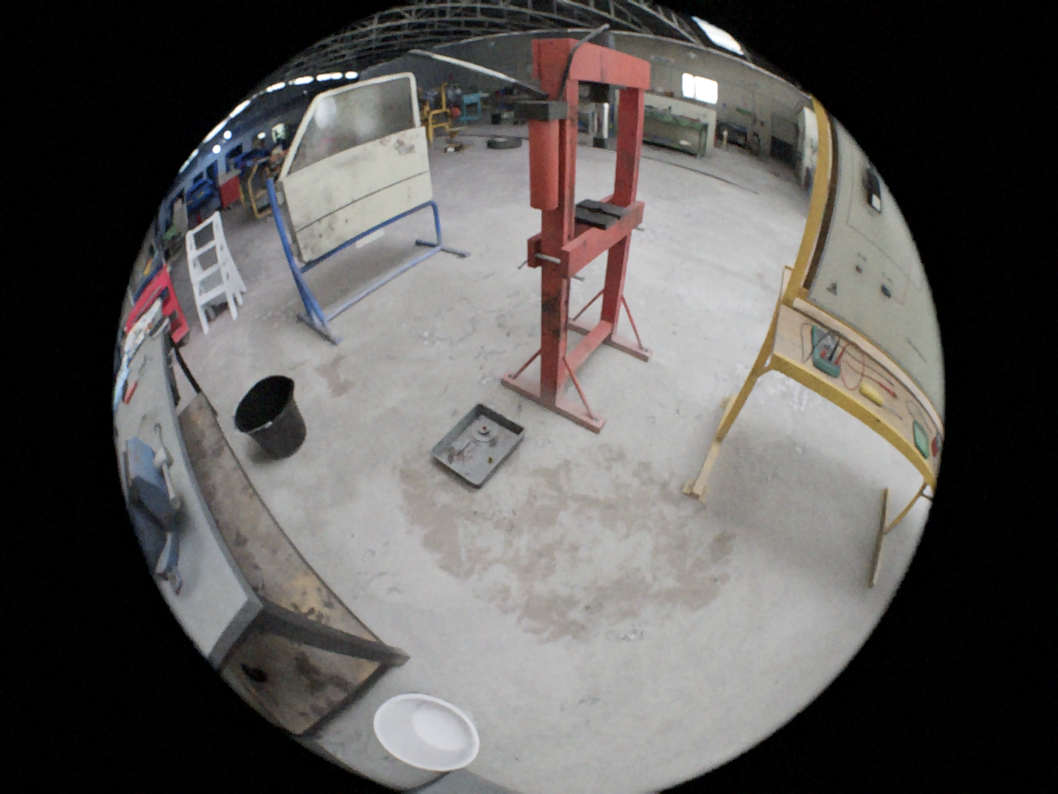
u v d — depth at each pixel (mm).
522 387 1668
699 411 1620
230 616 294
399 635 1013
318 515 1294
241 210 5161
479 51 11025
